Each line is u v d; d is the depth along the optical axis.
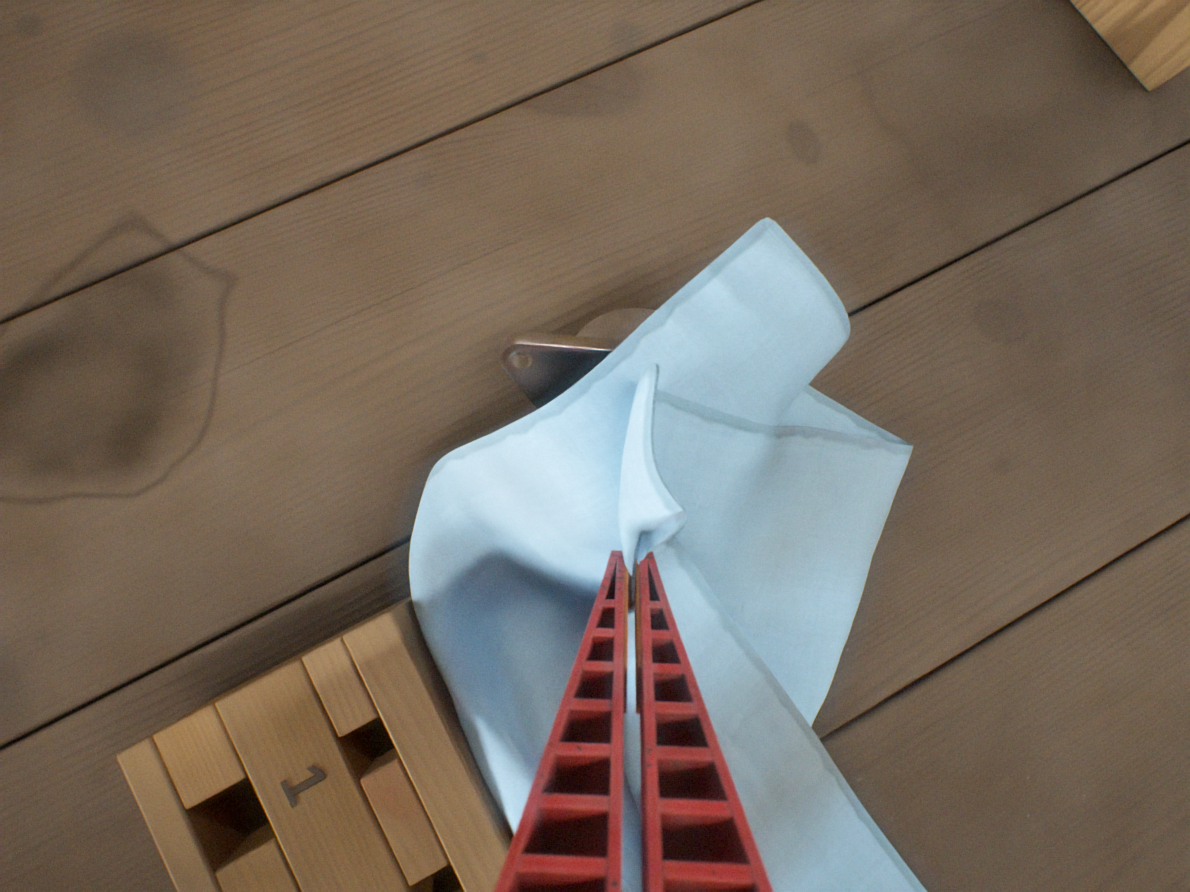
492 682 0.197
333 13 0.252
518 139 0.253
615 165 0.255
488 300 0.244
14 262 0.231
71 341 0.229
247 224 0.240
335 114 0.247
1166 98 0.281
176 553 0.224
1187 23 0.254
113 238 0.235
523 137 0.253
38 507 0.222
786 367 0.178
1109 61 0.281
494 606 0.217
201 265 0.236
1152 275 0.270
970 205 0.267
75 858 0.211
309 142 0.245
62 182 0.235
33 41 0.240
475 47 0.256
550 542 0.192
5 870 0.208
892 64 0.271
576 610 0.228
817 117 0.265
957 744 0.240
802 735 0.221
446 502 0.206
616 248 0.251
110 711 0.217
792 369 0.178
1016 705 0.244
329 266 0.240
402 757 0.181
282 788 0.177
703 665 0.202
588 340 0.176
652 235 0.253
